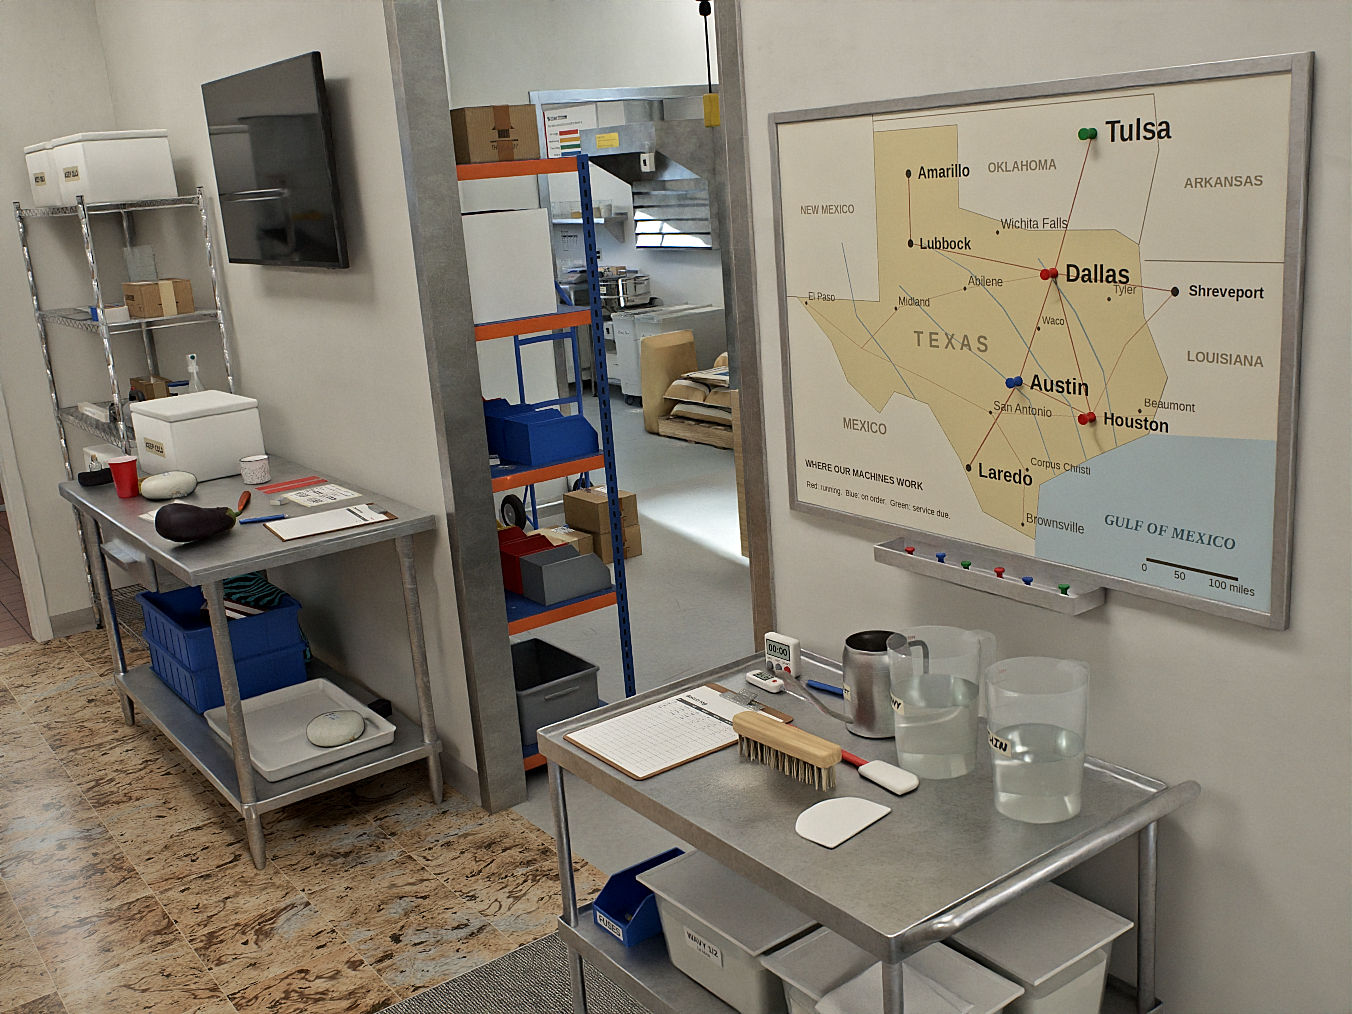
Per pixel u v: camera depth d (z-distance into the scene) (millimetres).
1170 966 1958
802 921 1971
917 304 2074
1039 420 1927
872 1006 1751
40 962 3272
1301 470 1631
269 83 3845
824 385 2289
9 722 4824
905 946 1564
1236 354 1656
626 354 9972
